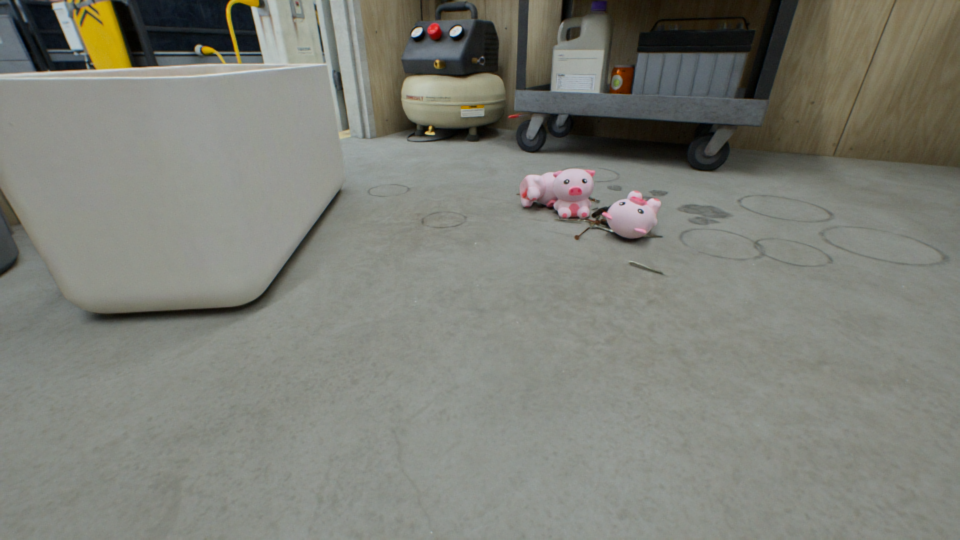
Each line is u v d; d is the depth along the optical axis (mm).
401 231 728
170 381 396
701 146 1077
